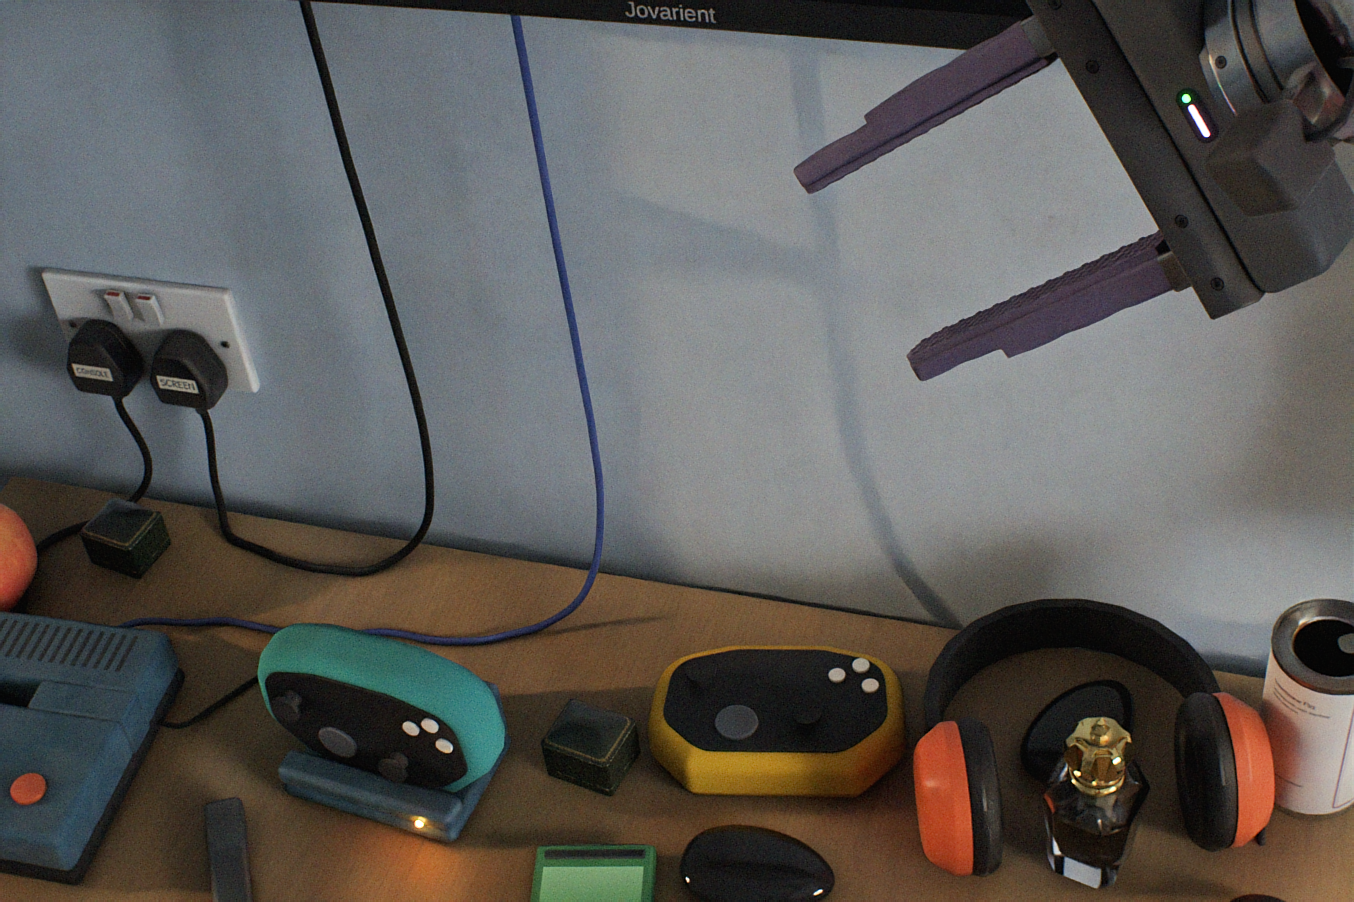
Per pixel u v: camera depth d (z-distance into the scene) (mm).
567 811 1201
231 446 1427
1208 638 1253
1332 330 1066
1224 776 1075
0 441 1511
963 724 1112
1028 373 1153
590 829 1189
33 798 1179
